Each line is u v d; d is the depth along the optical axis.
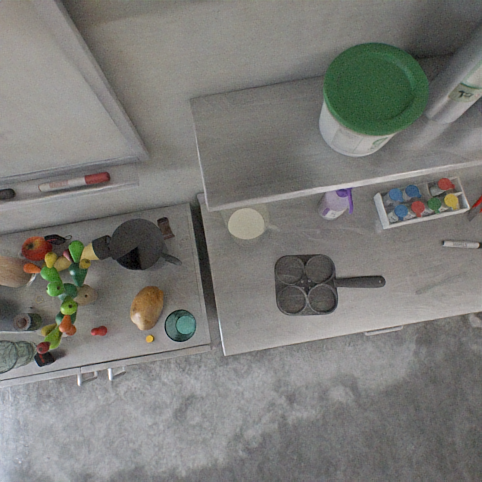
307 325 0.896
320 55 0.492
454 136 0.501
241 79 0.513
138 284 0.933
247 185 0.496
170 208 0.977
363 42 0.482
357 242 0.939
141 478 1.639
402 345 1.730
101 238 0.909
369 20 0.445
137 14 0.380
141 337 0.903
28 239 0.909
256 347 0.888
